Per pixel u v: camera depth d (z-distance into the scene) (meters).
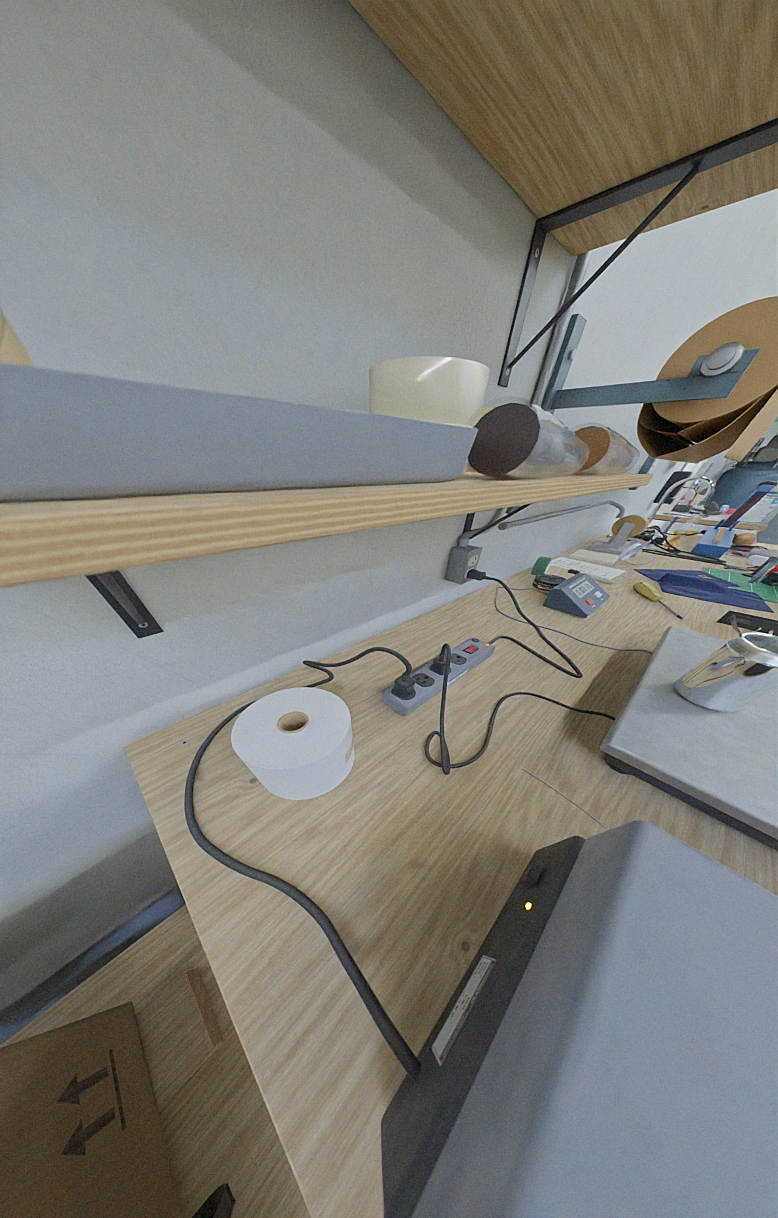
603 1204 0.079
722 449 0.730
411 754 0.359
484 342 0.395
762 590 0.861
